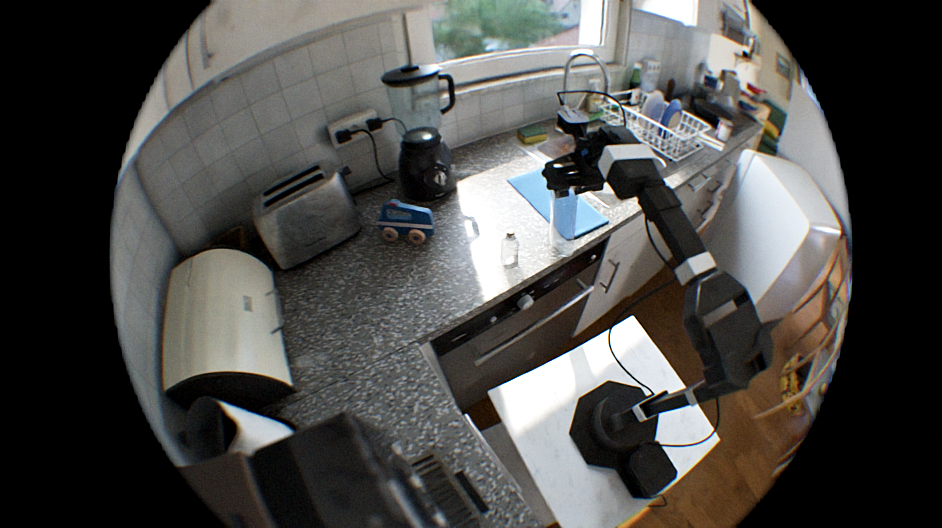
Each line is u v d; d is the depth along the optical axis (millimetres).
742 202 1165
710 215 1805
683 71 1560
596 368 687
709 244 1496
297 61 617
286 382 511
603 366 688
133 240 400
